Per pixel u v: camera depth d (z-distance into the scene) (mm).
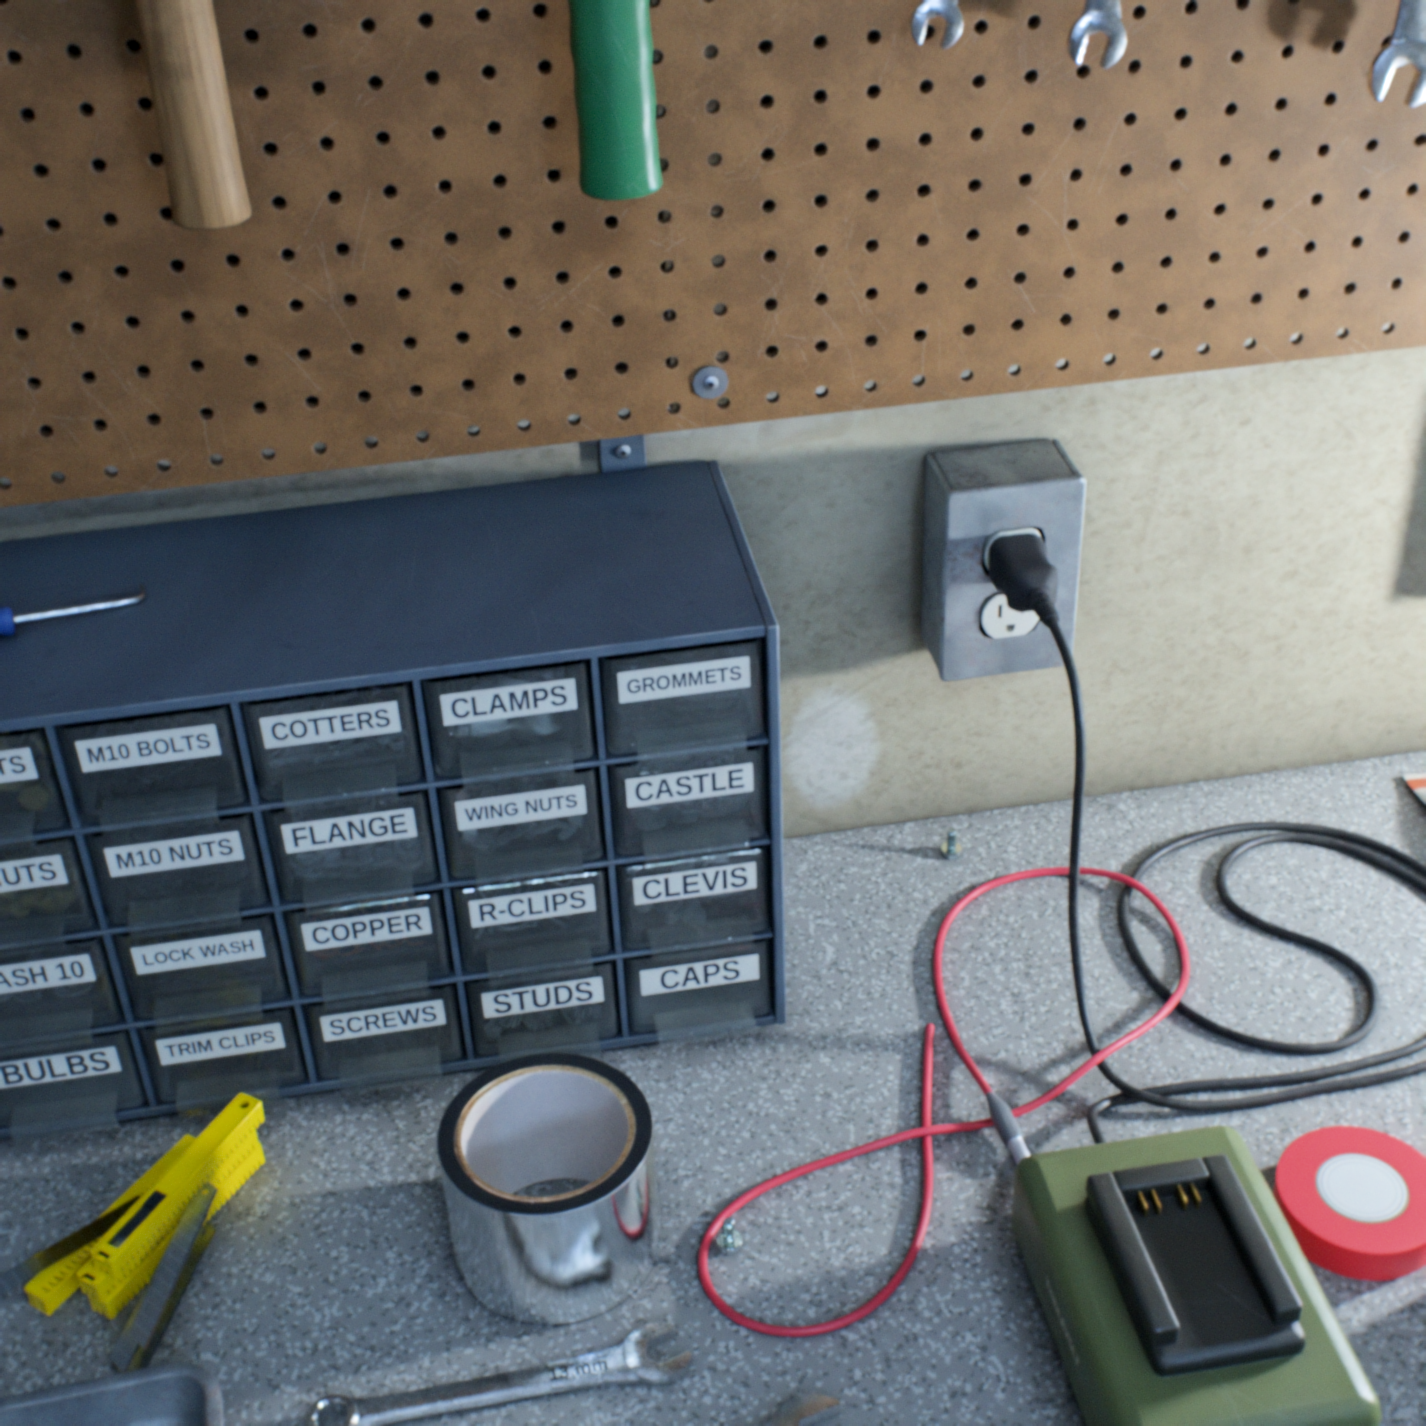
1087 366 1044
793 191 964
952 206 982
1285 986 1091
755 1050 1067
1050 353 1036
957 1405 884
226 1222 986
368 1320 934
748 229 971
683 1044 1073
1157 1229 879
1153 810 1219
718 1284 943
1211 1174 891
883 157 962
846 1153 999
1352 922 1130
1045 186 984
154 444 983
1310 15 957
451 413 999
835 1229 967
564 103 922
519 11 895
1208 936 1126
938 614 1100
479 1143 954
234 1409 898
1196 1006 1081
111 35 873
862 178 966
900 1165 998
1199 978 1098
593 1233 899
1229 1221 873
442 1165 910
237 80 892
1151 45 952
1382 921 1130
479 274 961
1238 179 999
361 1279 954
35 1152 1028
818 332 1008
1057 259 1007
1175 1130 1010
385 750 948
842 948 1130
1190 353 1050
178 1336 931
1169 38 952
